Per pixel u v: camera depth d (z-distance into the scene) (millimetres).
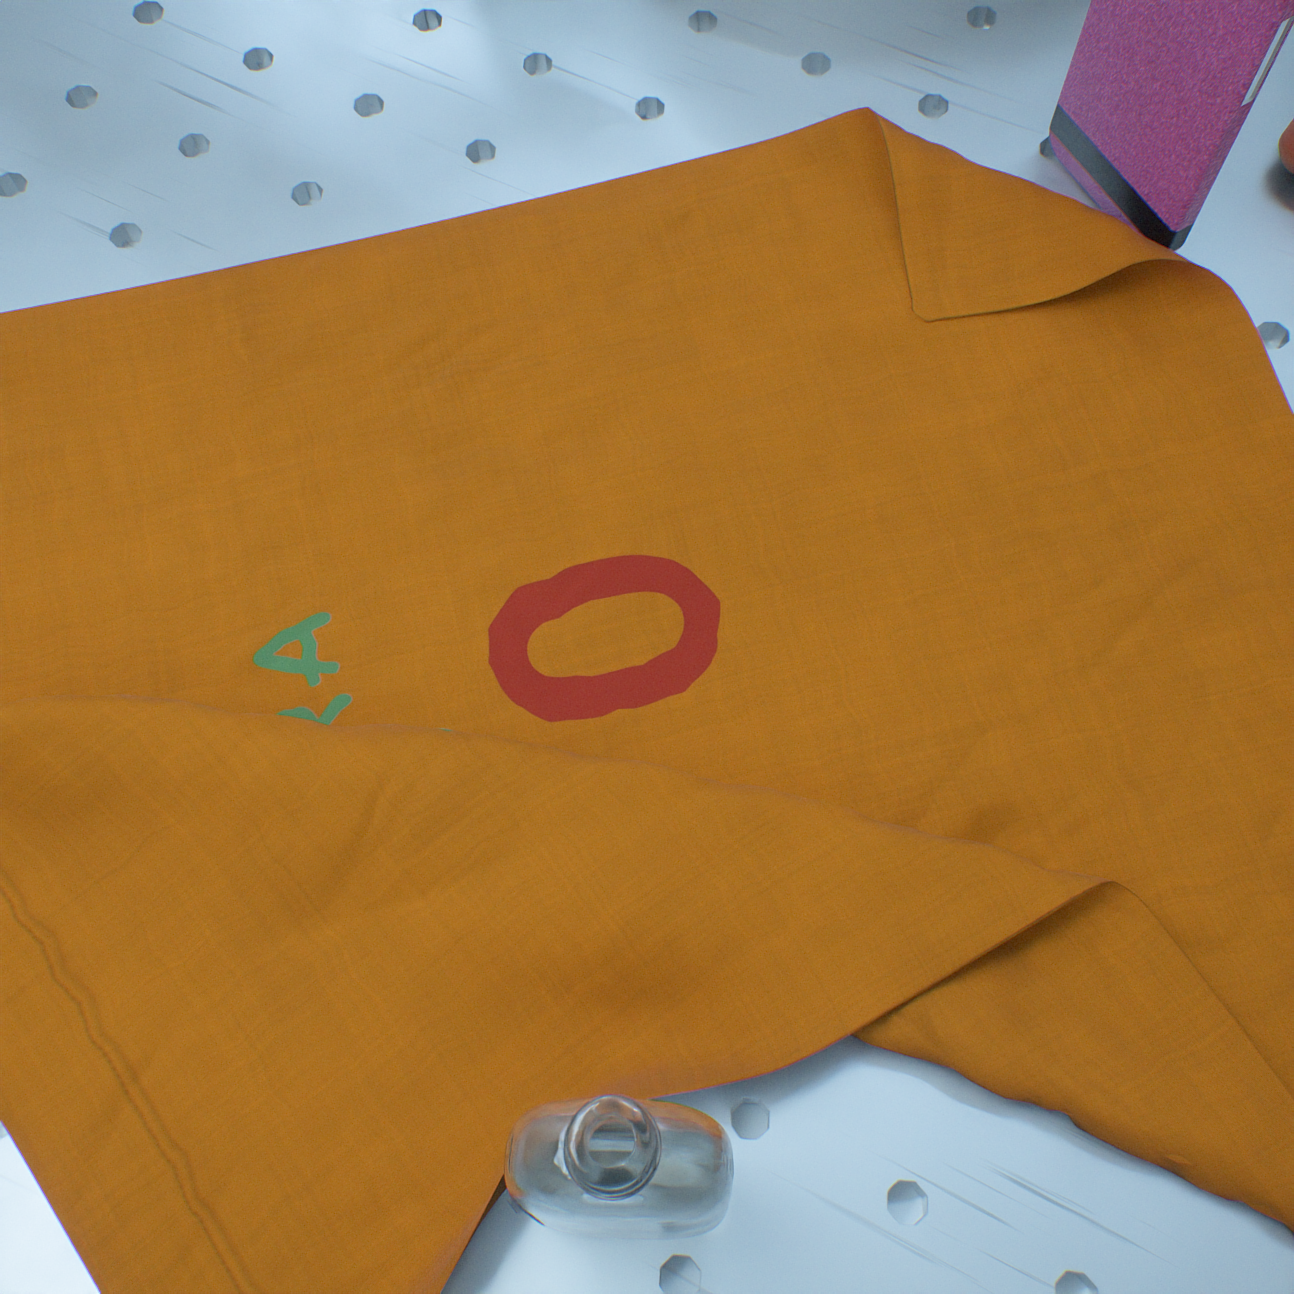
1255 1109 495
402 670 571
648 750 556
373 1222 498
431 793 534
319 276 640
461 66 684
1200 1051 504
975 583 579
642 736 558
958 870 517
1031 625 572
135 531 596
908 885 517
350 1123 509
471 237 646
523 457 605
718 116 670
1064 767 550
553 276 638
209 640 577
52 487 604
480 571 586
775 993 507
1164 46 569
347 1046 519
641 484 599
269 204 657
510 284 637
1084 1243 493
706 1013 511
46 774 538
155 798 539
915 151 636
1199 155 579
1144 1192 499
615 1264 493
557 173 661
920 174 633
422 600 582
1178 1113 493
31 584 588
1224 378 610
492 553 589
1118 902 520
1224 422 603
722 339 624
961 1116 508
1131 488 593
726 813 527
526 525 593
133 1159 508
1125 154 615
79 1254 499
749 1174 502
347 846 533
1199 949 525
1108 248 616
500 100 676
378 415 614
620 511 595
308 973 528
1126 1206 497
